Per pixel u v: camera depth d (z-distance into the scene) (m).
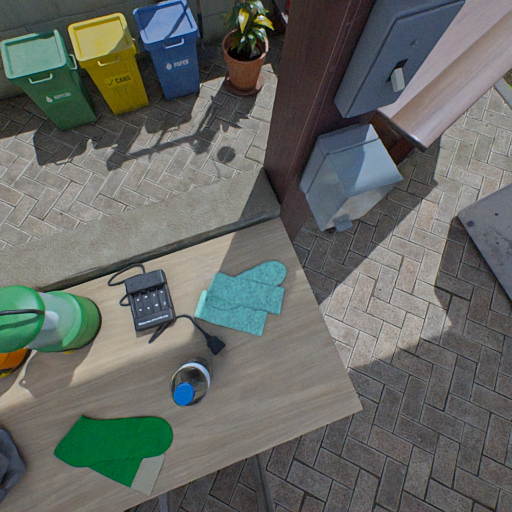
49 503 0.519
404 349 1.466
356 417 1.377
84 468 0.534
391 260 1.594
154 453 0.535
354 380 1.422
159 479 0.528
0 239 1.636
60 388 0.572
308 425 0.552
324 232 1.641
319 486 1.300
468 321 1.502
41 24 1.608
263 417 0.557
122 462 0.534
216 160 1.776
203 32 1.946
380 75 0.306
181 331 0.602
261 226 0.667
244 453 0.540
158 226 0.638
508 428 1.364
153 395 0.568
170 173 1.754
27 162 1.771
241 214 0.645
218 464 0.535
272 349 0.592
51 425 0.554
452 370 1.435
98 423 0.549
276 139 0.551
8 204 1.697
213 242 0.656
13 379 0.577
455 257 1.597
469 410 1.385
